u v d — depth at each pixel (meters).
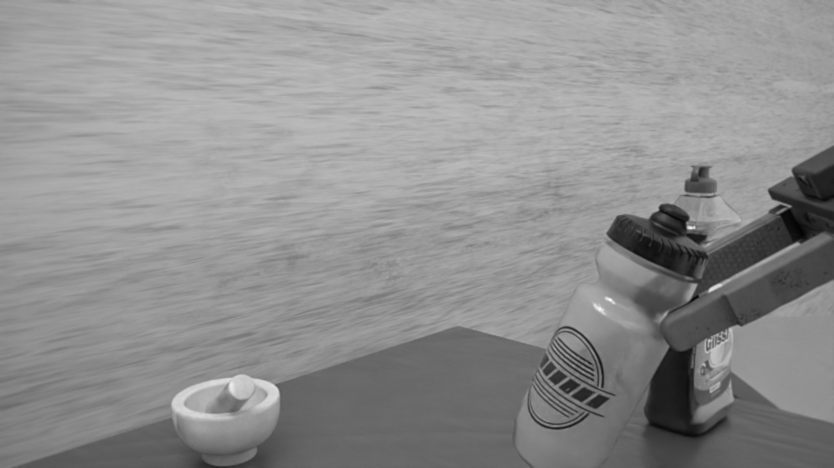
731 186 2.093
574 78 1.440
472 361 0.939
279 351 0.994
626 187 1.641
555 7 1.367
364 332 1.105
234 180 0.913
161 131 0.836
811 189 0.467
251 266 0.946
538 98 1.360
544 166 1.398
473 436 0.717
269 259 0.965
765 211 2.326
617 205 1.620
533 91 1.346
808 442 0.690
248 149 0.923
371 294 1.107
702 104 1.887
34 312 0.756
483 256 1.293
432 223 1.187
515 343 1.011
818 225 0.471
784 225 0.502
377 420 0.758
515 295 1.377
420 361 0.941
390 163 1.104
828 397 1.138
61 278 0.773
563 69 1.409
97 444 0.703
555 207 1.441
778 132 2.336
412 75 1.117
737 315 0.438
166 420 0.760
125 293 0.827
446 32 1.161
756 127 2.188
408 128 1.124
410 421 0.755
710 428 0.726
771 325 1.536
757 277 0.434
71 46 0.753
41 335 0.764
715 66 1.922
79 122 0.768
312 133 0.993
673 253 0.442
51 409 0.780
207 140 0.880
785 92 2.345
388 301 1.135
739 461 0.655
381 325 1.129
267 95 0.934
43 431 0.776
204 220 0.889
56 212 0.762
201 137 0.874
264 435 0.655
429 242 1.187
